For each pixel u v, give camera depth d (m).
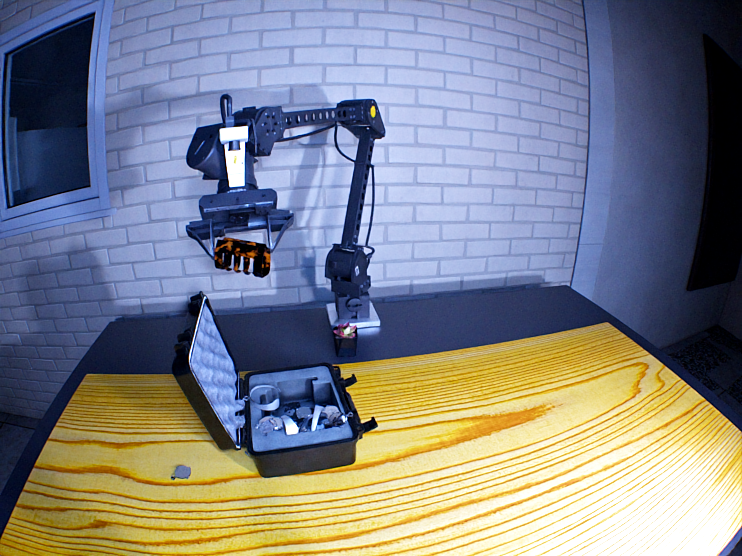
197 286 1.316
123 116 1.007
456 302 1.125
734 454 0.386
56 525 0.303
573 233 1.561
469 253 1.487
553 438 0.572
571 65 1.243
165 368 0.765
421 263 1.464
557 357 0.819
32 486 0.348
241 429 0.516
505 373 0.774
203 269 1.295
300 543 0.399
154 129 1.062
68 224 1.090
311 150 1.220
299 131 1.184
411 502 0.473
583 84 1.288
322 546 0.398
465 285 1.542
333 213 1.321
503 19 1.128
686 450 0.453
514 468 0.519
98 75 0.909
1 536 0.224
